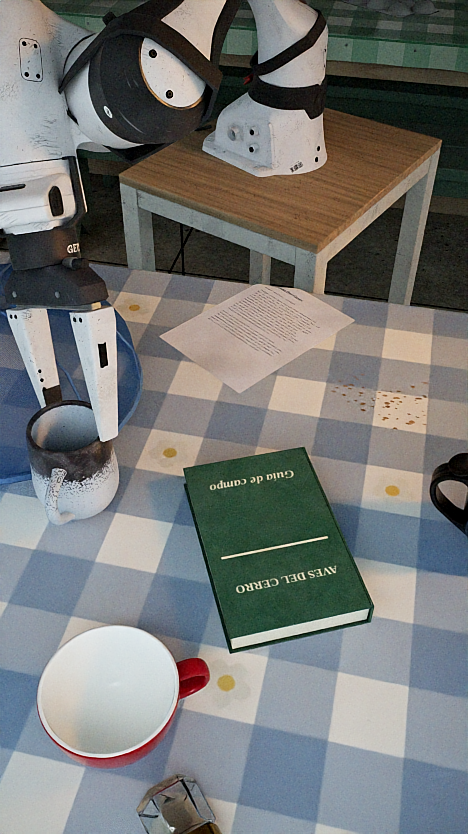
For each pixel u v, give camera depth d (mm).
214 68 624
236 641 672
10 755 614
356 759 613
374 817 582
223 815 583
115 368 696
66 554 753
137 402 902
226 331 1007
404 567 744
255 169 1329
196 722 634
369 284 2409
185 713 639
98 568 742
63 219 678
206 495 774
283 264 2487
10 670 666
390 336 1002
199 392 923
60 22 663
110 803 588
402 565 746
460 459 719
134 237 1403
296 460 808
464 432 877
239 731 629
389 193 1335
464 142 2127
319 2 2004
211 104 634
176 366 957
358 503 801
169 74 603
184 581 732
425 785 599
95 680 640
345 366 959
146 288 1077
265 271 1854
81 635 619
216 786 598
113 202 2770
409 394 922
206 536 737
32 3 632
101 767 566
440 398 917
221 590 694
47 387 769
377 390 927
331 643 686
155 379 939
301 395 920
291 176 1332
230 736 626
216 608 711
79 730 615
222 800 590
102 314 669
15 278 720
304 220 1226
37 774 604
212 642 686
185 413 897
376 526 780
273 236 1213
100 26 1940
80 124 678
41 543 763
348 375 946
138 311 1038
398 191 1366
